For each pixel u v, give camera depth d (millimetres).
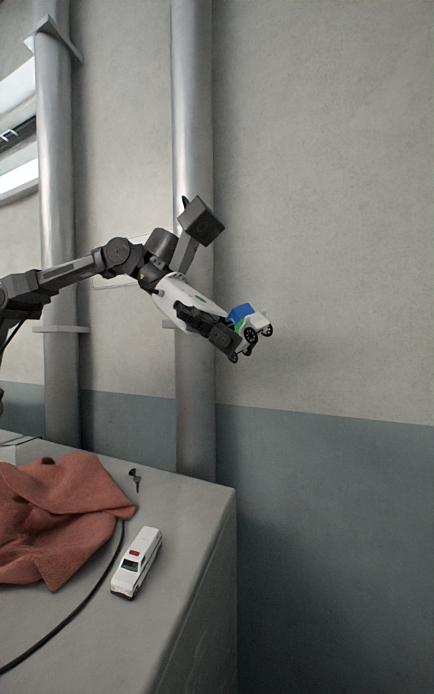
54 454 604
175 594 269
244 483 591
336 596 515
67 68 723
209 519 381
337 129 486
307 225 515
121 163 713
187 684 264
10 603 262
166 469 684
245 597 600
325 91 493
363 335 480
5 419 1007
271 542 569
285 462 549
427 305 438
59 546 326
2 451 592
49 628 239
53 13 687
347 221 485
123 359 735
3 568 271
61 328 694
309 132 507
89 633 234
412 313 447
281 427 550
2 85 955
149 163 673
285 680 566
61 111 705
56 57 693
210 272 533
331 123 490
